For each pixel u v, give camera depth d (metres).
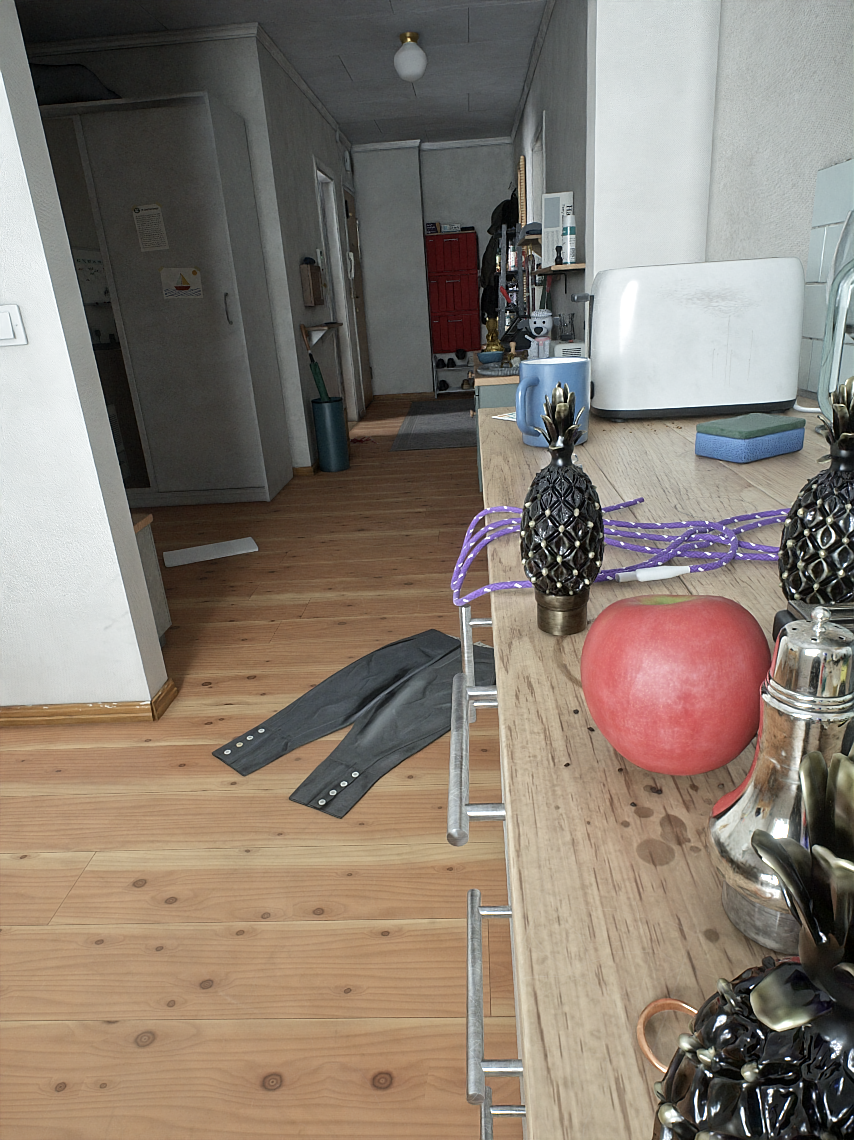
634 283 0.905
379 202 7.282
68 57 3.961
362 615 2.603
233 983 1.221
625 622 0.260
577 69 3.113
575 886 0.229
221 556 3.307
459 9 3.865
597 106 1.460
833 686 0.175
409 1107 1.017
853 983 0.082
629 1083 0.172
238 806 1.653
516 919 0.219
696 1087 0.097
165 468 4.182
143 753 1.876
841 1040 0.086
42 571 1.883
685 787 0.270
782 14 1.130
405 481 4.432
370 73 4.863
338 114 5.881
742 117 1.310
